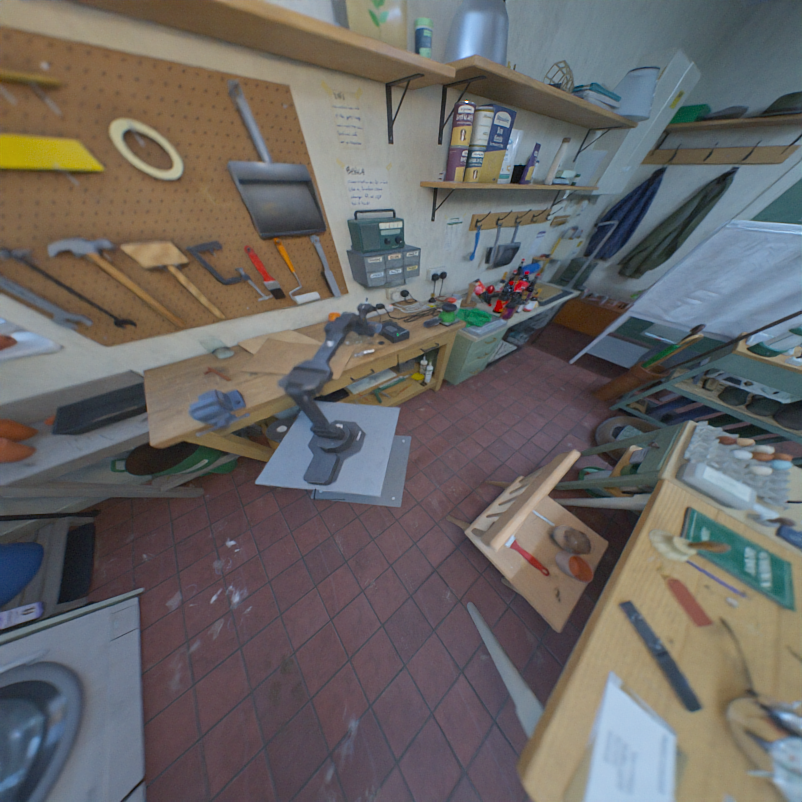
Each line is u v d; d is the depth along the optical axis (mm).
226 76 491
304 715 733
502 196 1238
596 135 1308
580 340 2541
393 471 1337
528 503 522
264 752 685
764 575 532
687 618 484
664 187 1787
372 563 1025
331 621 890
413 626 884
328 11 515
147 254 585
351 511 1182
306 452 773
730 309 1246
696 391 1327
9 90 385
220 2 363
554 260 2268
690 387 1352
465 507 1212
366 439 817
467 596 952
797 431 1126
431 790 648
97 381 762
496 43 598
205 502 1196
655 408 1719
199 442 734
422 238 1138
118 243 576
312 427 667
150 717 722
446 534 1118
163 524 1115
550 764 359
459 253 1382
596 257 2258
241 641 845
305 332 1060
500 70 639
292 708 742
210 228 653
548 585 700
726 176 1554
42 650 603
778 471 740
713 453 769
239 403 711
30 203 470
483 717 739
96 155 473
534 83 719
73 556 1011
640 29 980
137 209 554
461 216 1174
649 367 1453
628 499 809
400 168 842
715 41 1298
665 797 340
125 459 944
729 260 1148
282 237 771
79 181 483
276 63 527
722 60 1354
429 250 1224
